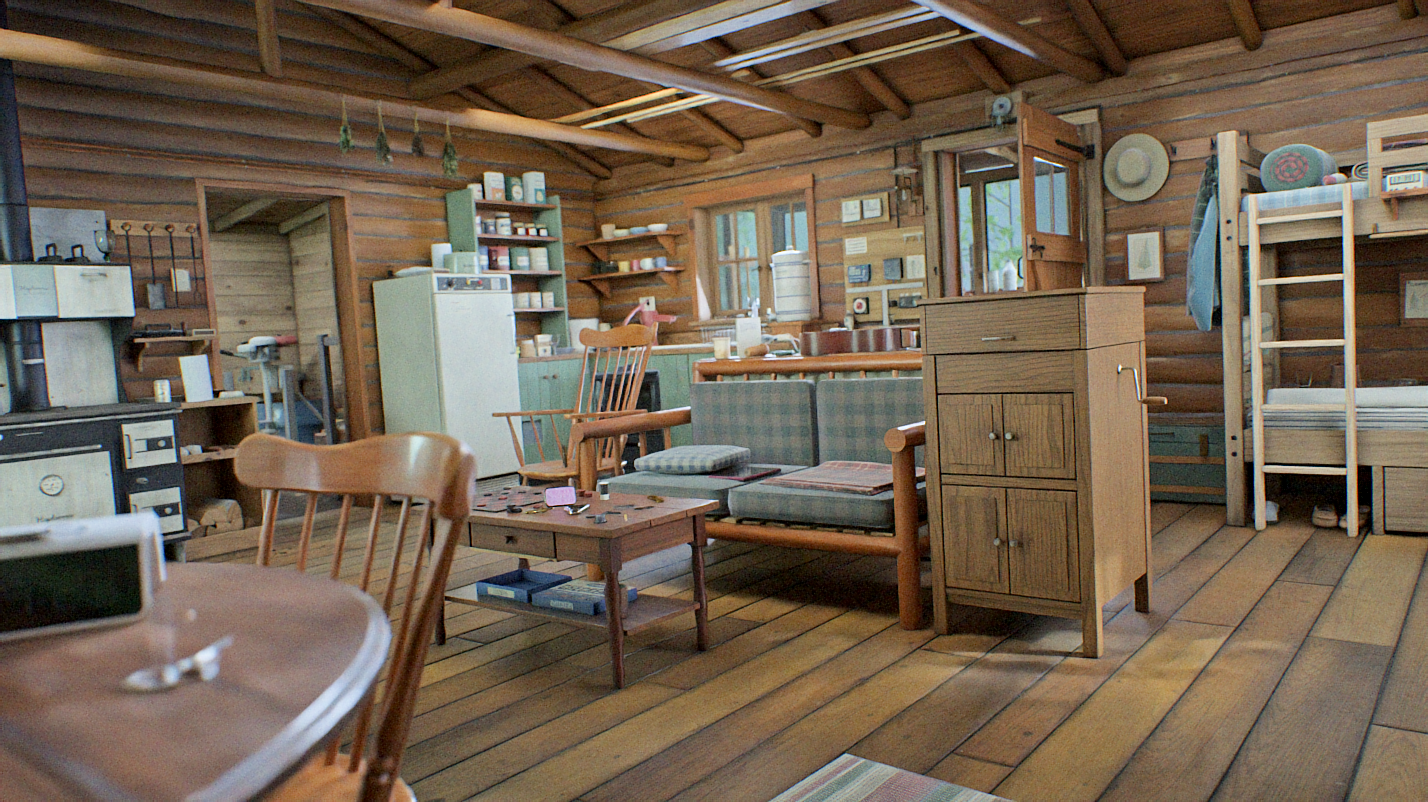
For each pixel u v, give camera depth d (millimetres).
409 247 6519
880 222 6276
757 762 2246
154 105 5299
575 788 2172
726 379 4562
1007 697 2537
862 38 5528
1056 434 2790
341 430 6674
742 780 2161
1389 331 4672
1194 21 4959
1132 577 3045
